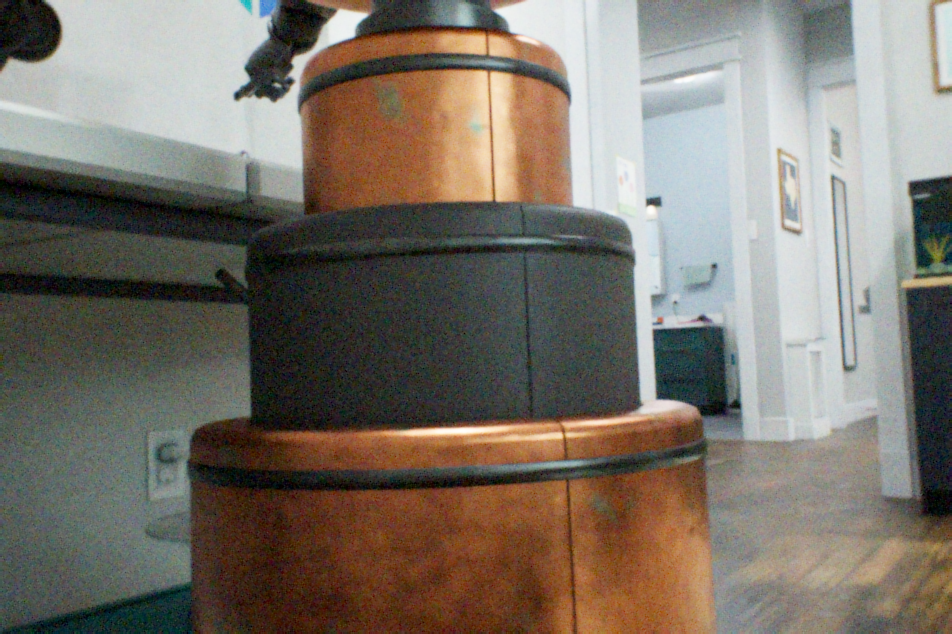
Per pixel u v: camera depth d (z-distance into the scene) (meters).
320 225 0.629
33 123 0.716
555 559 0.562
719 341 9.161
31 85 1.567
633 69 4.998
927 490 3.110
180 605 1.174
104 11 1.695
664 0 6.487
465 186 0.656
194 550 0.665
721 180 9.313
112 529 1.636
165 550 1.723
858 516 3.113
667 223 9.607
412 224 0.608
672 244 9.571
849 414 7.341
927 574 2.275
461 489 0.554
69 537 1.569
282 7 1.147
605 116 4.666
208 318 1.839
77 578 1.576
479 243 0.607
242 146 1.945
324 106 0.693
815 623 1.894
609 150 4.680
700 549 0.650
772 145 6.104
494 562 0.553
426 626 0.549
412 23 0.708
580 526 0.569
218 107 1.899
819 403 6.250
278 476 0.579
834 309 6.814
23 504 1.507
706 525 0.672
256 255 0.683
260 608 0.587
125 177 0.786
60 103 1.609
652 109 9.416
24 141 0.709
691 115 9.503
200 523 0.647
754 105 6.125
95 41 1.675
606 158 4.645
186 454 1.700
